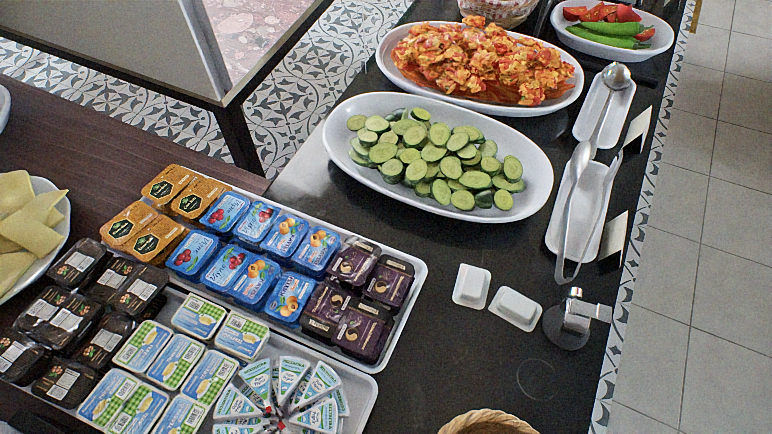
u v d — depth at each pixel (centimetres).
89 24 85.5
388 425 57.1
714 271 160.4
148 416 54.0
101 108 204.1
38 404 58.7
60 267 62.9
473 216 72.6
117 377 56.4
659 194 178.5
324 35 233.4
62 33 91.7
